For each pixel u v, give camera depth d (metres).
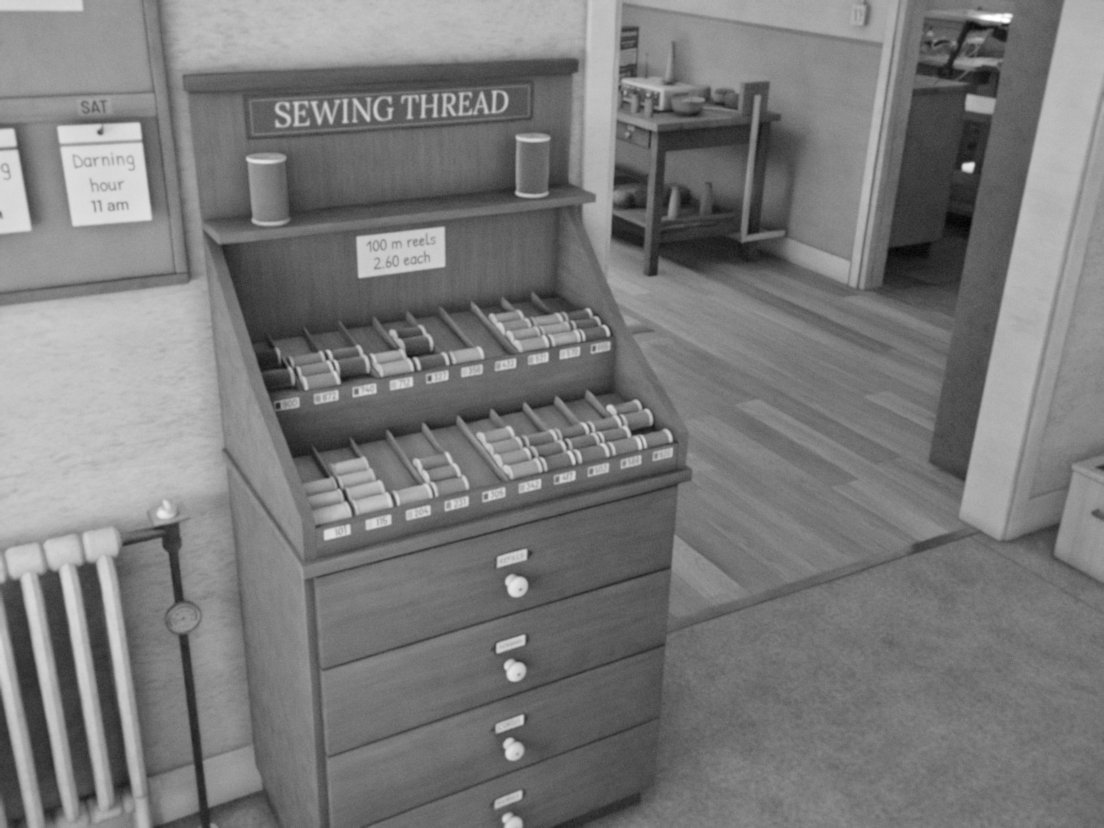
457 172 2.084
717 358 4.736
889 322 5.201
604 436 1.982
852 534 3.435
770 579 3.193
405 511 1.770
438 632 1.889
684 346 4.855
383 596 1.806
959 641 2.949
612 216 6.828
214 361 2.008
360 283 2.070
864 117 5.414
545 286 2.270
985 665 2.860
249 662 2.224
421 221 1.972
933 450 3.867
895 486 3.727
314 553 1.717
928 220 6.031
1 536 1.940
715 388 4.443
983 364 3.619
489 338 2.109
